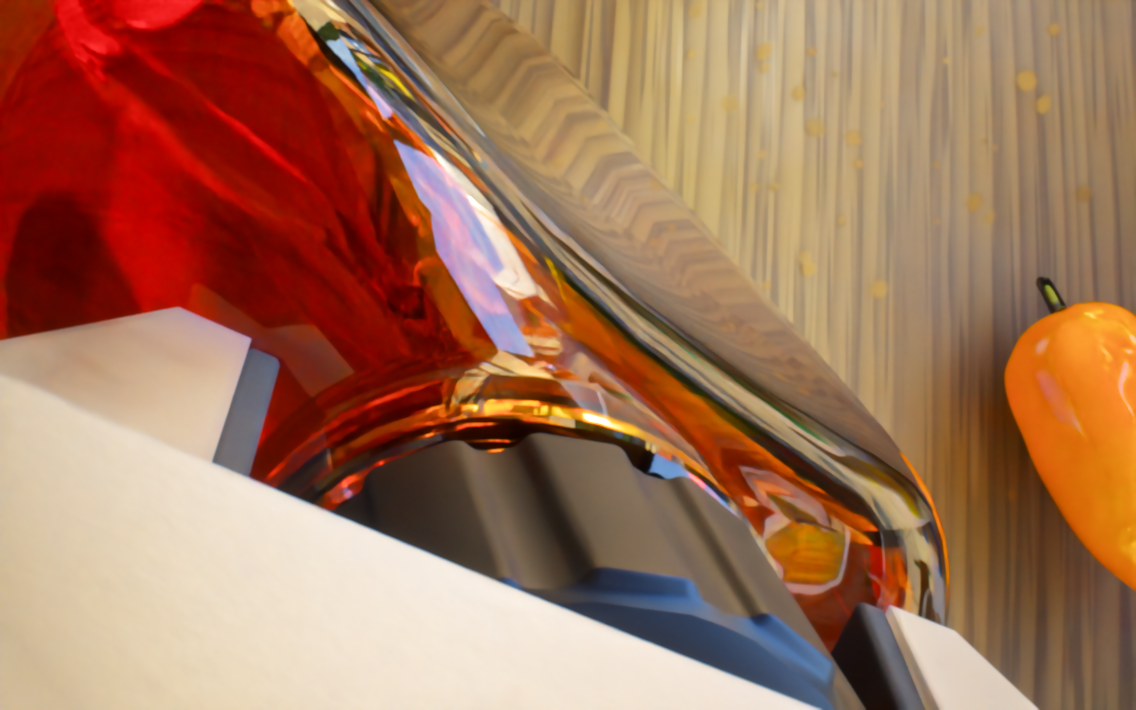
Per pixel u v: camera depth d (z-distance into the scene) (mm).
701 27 599
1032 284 575
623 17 599
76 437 51
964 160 588
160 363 107
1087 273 577
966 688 116
